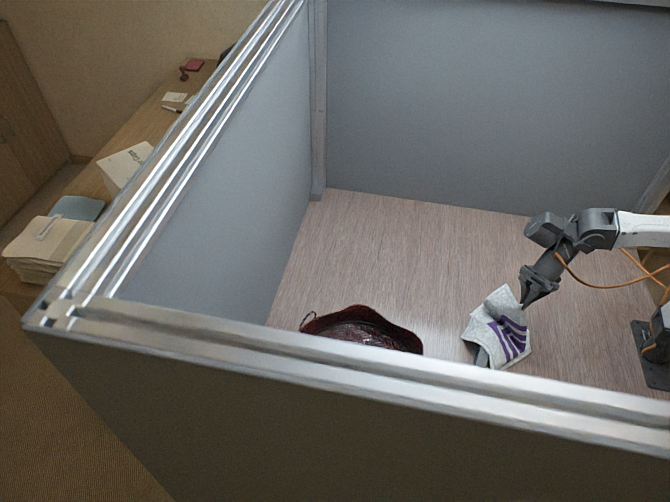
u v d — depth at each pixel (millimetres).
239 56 736
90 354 405
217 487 670
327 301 1304
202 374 388
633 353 1209
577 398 361
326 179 1607
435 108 1331
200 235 734
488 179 1472
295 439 458
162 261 624
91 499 1658
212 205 762
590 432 343
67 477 1706
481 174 1464
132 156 1378
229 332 395
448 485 466
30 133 2553
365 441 425
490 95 1271
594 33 1108
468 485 455
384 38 1216
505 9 1109
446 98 1302
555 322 1269
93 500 1656
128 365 406
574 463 369
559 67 1181
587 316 1284
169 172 538
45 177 2711
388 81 1300
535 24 1119
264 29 823
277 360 378
